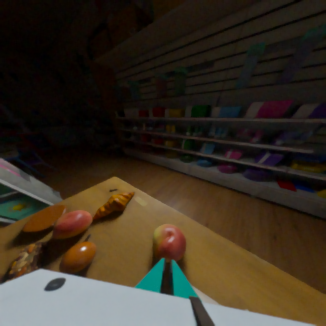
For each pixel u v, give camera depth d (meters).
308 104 0.692
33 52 2.405
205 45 0.938
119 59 1.382
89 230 0.273
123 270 0.202
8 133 2.509
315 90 0.773
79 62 1.976
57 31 1.808
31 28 1.742
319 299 0.168
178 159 1.779
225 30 0.834
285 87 0.839
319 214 0.984
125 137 2.271
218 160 1.622
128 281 0.189
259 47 0.704
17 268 0.194
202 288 0.180
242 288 0.179
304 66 0.737
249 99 0.999
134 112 1.705
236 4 0.701
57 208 0.309
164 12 0.781
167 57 1.153
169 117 1.332
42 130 2.916
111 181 0.471
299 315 0.155
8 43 2.095
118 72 1.643
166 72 1.253
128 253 0.226
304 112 0.722
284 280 0.187
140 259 0.217
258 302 0.166
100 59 1.375
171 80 1.277
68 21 1.555
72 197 0.383
